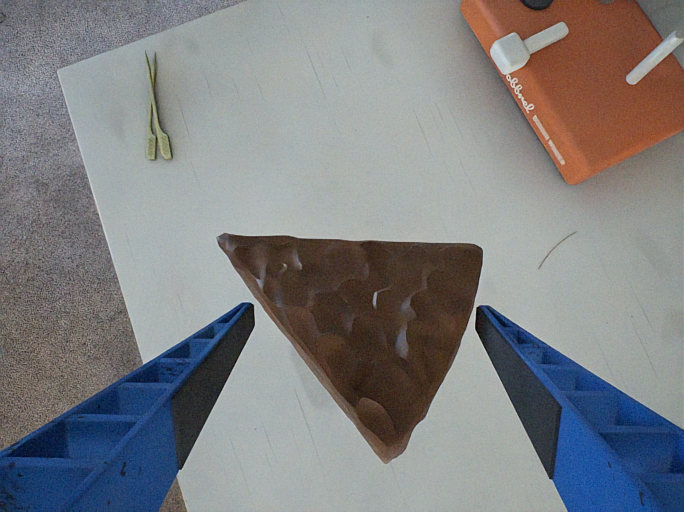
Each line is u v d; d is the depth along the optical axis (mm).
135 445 91
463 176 345
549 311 327
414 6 369
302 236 342
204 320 335
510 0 328
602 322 325
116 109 363
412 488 312
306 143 354
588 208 338
